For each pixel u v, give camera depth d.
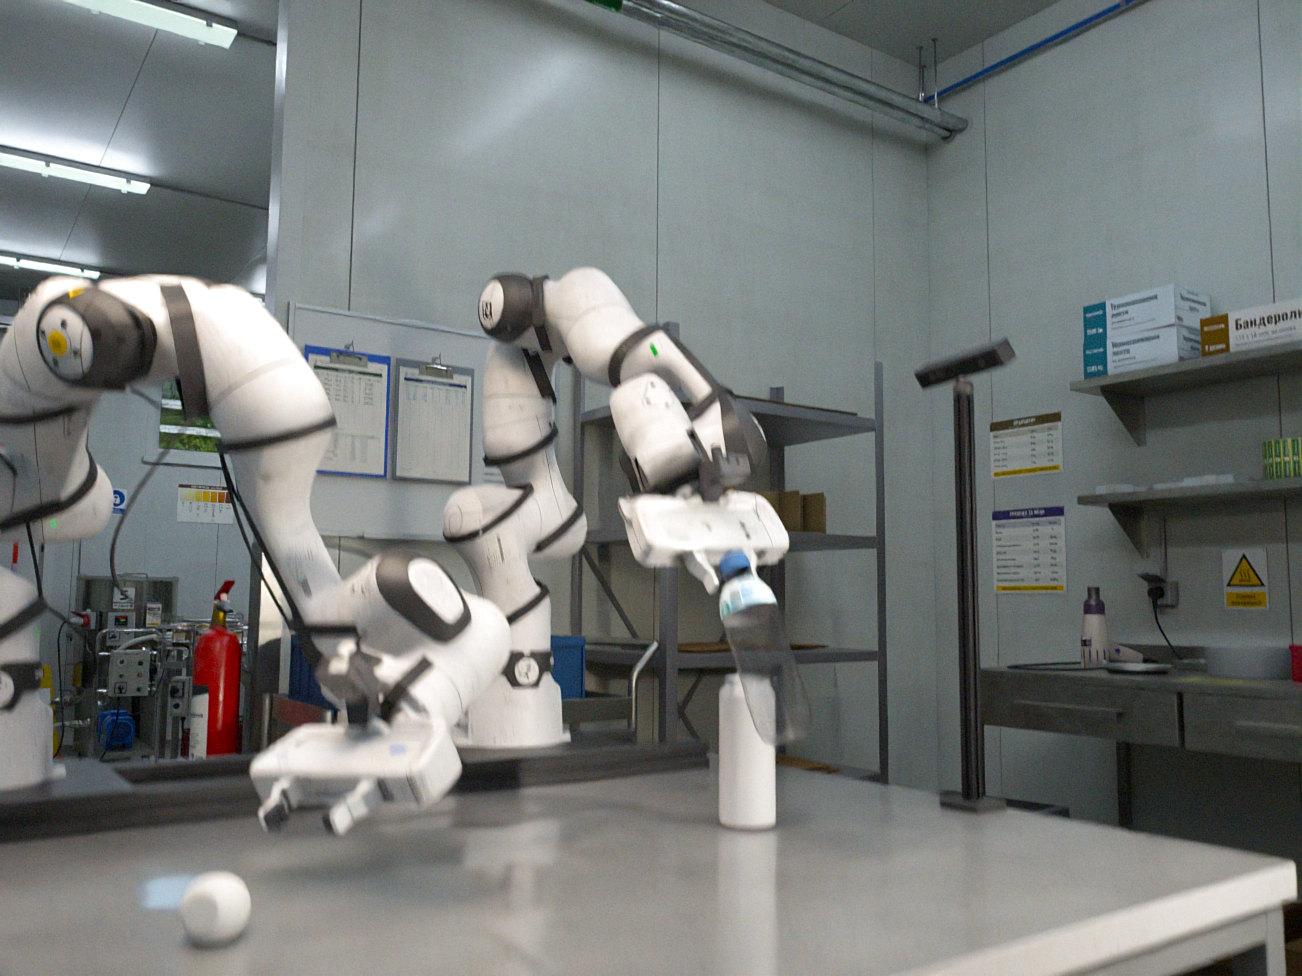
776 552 1.246
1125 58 3.555
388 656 1.031
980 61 4.059
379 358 2.842
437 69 3.043
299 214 2.777
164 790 1.225
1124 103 3.547
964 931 0.849
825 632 3.724
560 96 3.275
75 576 7.794
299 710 2.394
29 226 6.168
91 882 0.973
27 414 1.143
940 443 4.095
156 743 5.328
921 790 3.934
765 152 3.747
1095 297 3.588
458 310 3.019
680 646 3.078
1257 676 2.624
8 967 0.748
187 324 1.036
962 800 1.356
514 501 1.590
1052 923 0.873
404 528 2.861
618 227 3.359
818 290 3.841
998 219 3.940
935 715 4.010
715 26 3.390
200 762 1.442
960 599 1.391
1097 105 3.630
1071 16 3.739
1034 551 3.713
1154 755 3.312
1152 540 3.365
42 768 1.240
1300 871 2.947
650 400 1.291
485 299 1.565
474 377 3.016
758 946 0.808
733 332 3.595
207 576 8.313
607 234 3.333
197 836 1.166
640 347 1.447
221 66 4.298
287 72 2.790
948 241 4.129
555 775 1.524
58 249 6.570
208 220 6.045
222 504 8.416
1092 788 3.477
